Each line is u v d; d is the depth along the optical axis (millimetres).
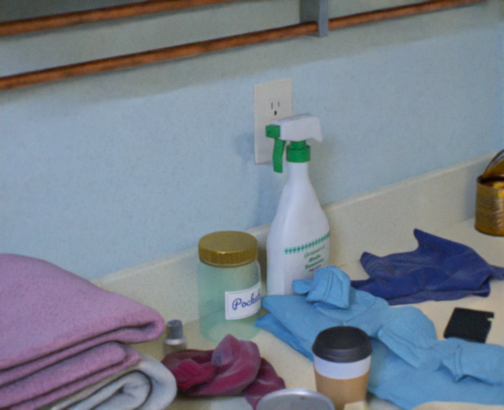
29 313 1050
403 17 1643
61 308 1060
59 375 1001
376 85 1641
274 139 1522
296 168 1443
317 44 1541
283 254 1448
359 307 1433
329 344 1169
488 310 1481
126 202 1391
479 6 1754
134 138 1374
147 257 1435
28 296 1089
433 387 1225
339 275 1438
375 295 1504
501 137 1847
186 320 1454
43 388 985
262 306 1433
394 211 1679
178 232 1459
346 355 1152
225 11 1419
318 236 1476
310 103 1560
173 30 1372
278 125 1396
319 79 1560
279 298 1441
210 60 1423
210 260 1366
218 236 1406
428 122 1742
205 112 1439
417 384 1233
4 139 1255
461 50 1752
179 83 1399
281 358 1361
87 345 1024
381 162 1692
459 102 1781
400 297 1523
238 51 1450
